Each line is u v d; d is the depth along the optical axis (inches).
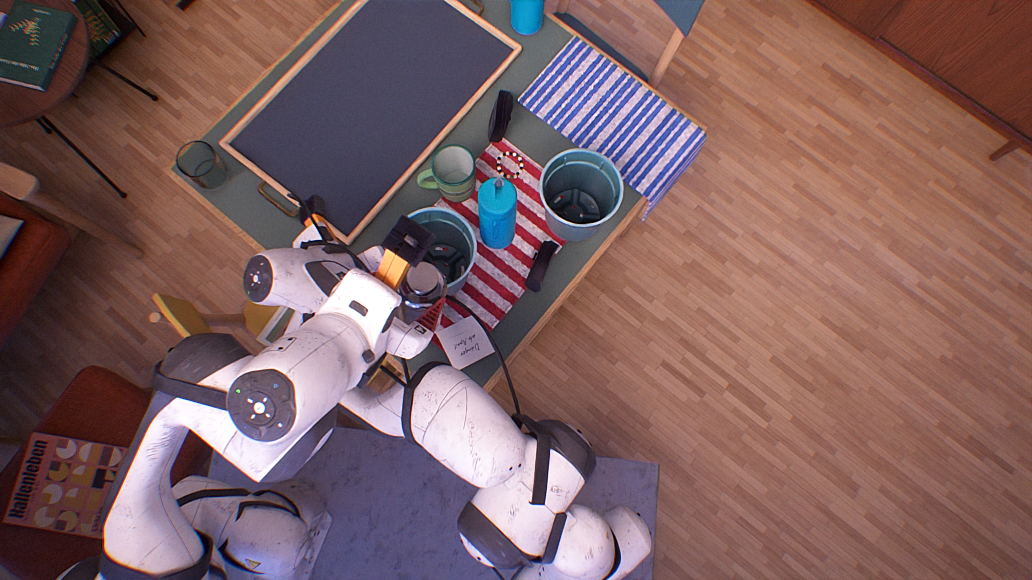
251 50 95.48
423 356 57.72
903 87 96.90
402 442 63.13
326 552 60.75
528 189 61.28
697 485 83.44
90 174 90.61
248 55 95.29
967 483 84.37
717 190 92.49
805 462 84.43
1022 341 88.75
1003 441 85.69
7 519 65.91
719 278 89.62
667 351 87.19
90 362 84.91
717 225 91.33
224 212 60.19
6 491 67.11
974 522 83.31
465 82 63.52
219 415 28.28
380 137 62.00
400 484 62.27
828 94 96.32
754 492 83.43
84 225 76.79
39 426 68.85
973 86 86.44
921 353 88.02
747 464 84.19
